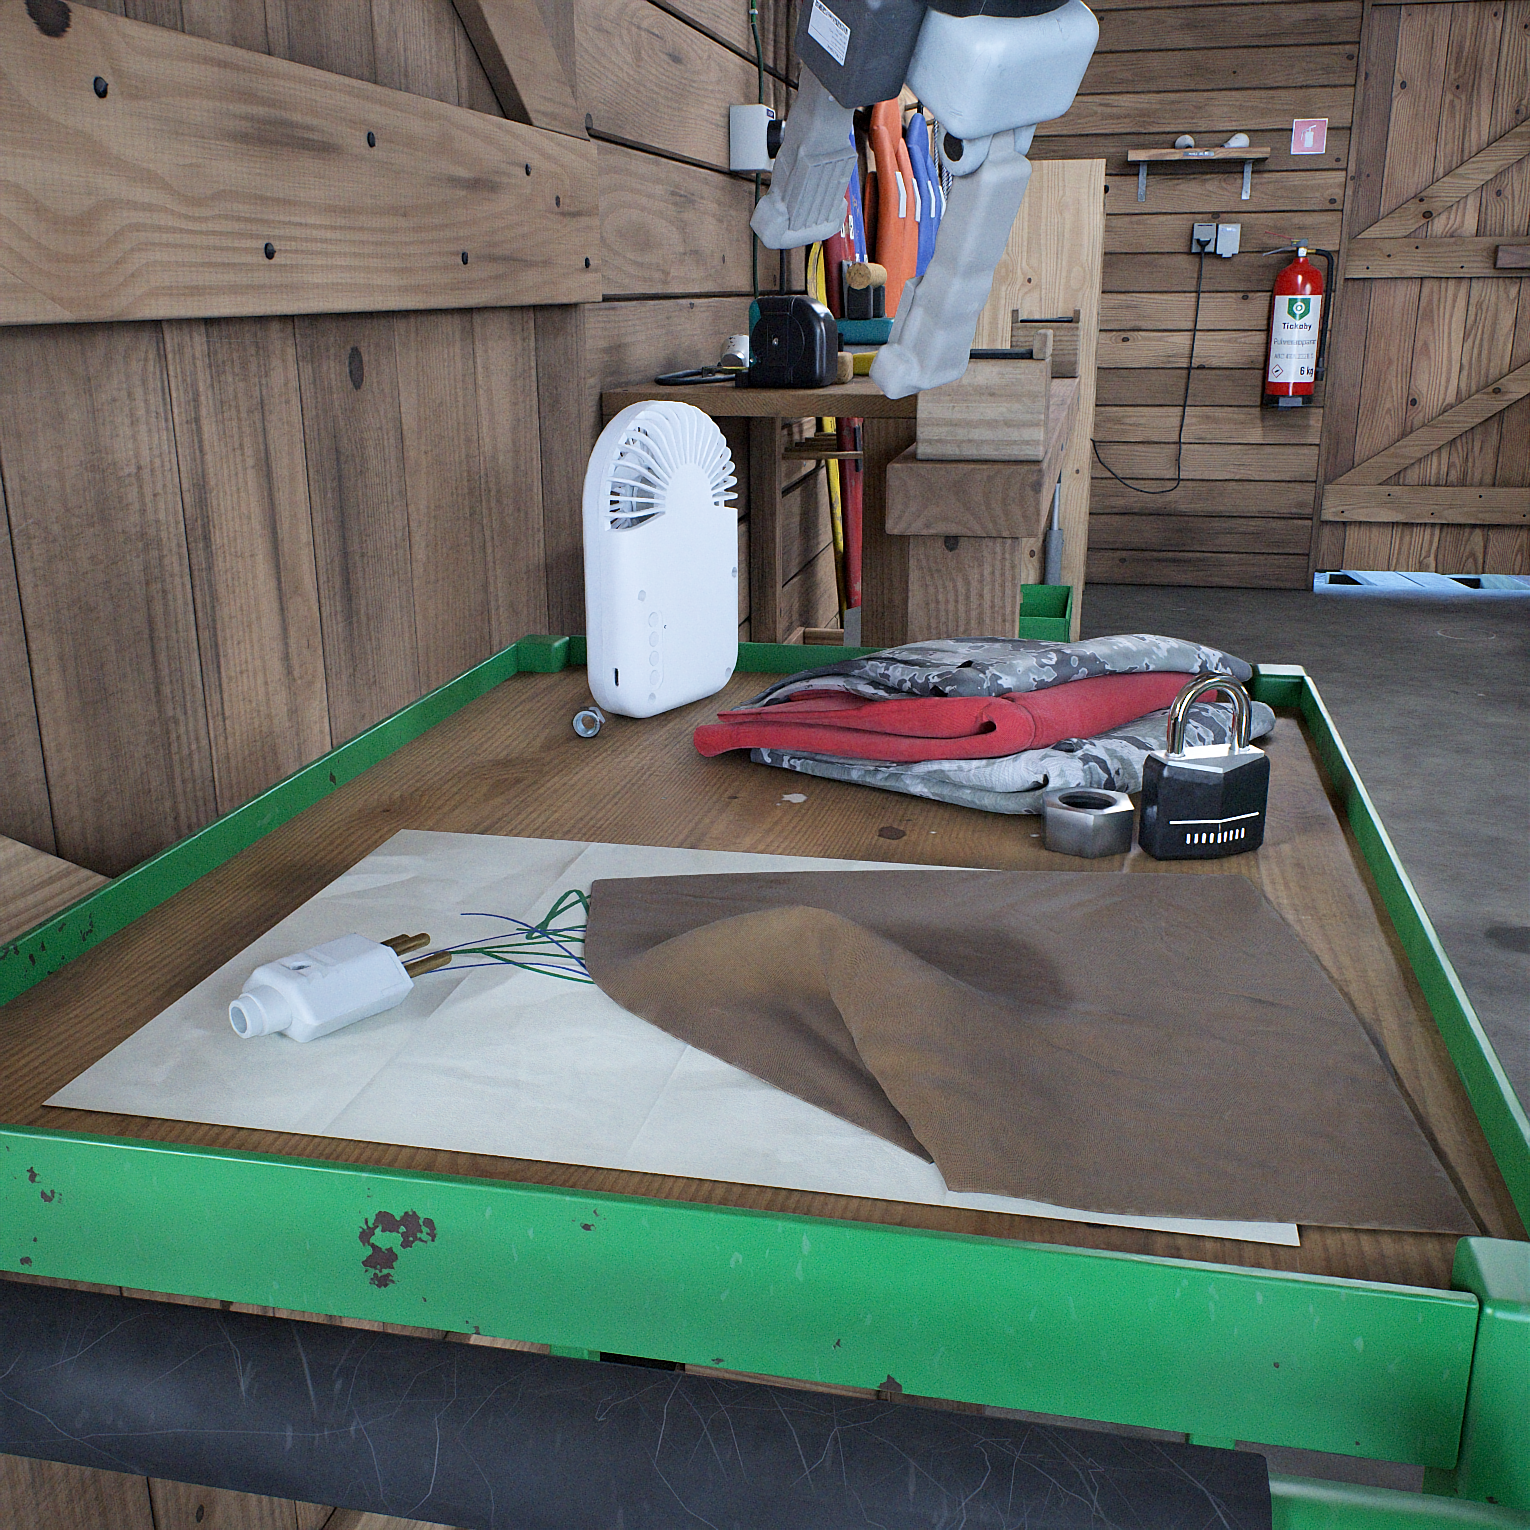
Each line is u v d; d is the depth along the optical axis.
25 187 0.596
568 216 1.181
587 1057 0.412
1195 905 0.507
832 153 0.559
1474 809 3.099
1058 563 4.394
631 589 0.700
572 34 1.231
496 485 1.130
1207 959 0.466
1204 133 4.966
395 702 0.986
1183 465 5.264
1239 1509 0.217
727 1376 1.378
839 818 0.597
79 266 0.629
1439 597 5.170
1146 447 5.273
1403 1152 0.363
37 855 0.629
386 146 0.884
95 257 0.638
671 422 0.706
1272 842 0.569
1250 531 5.280
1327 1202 0.344
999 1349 0.312
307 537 0.866
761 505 2.089
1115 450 5.297
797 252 2.315
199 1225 0.346
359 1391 0.243
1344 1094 0.389
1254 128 4.929
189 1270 0.350
